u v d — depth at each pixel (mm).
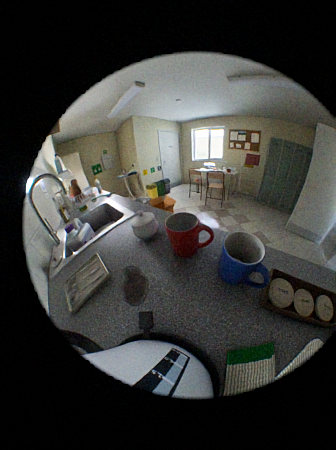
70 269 177
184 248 228
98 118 867
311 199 1086
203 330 125
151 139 2125
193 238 220
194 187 3625
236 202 2585
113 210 574
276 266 216
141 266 232
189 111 1711
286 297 135
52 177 159
